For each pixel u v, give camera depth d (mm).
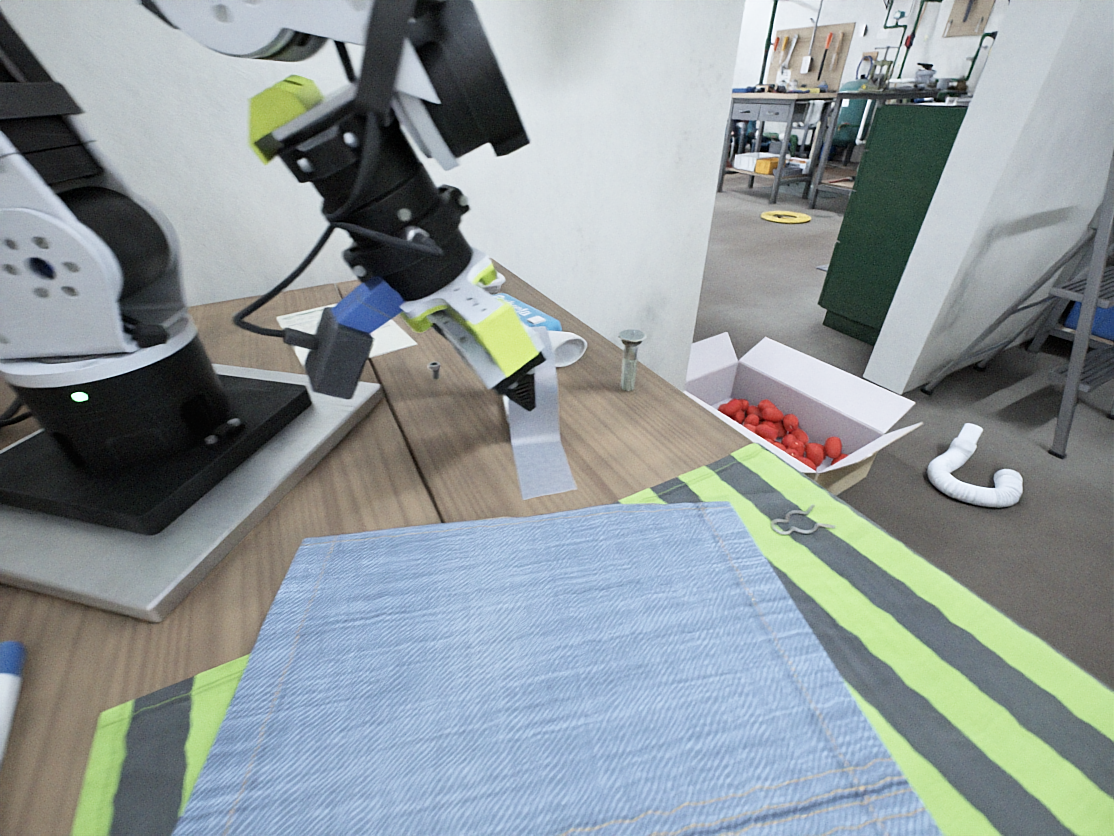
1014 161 1372
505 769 187
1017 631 231
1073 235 1806
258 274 647
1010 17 1271
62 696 215
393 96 224
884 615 241
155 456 302
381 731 198
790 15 6779
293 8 195
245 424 335
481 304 251
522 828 172
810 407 1504
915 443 1551
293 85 230
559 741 194
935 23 5416
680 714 202
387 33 201
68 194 254
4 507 293
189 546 266
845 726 197
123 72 503
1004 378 1872
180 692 215
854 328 2162
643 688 210
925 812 174
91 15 475
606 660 220
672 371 1131
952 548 1206
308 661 223
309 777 185
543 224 802
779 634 230
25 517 286
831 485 1297
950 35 5318
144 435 293
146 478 291
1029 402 1734
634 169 830
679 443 357
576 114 739
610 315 963
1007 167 1370
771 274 2891
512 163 730
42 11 460
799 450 1439
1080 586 1112
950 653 224
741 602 244
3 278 242
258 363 469
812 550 274
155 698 213
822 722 199
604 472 332
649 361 1079
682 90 800
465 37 211
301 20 198
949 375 1896
